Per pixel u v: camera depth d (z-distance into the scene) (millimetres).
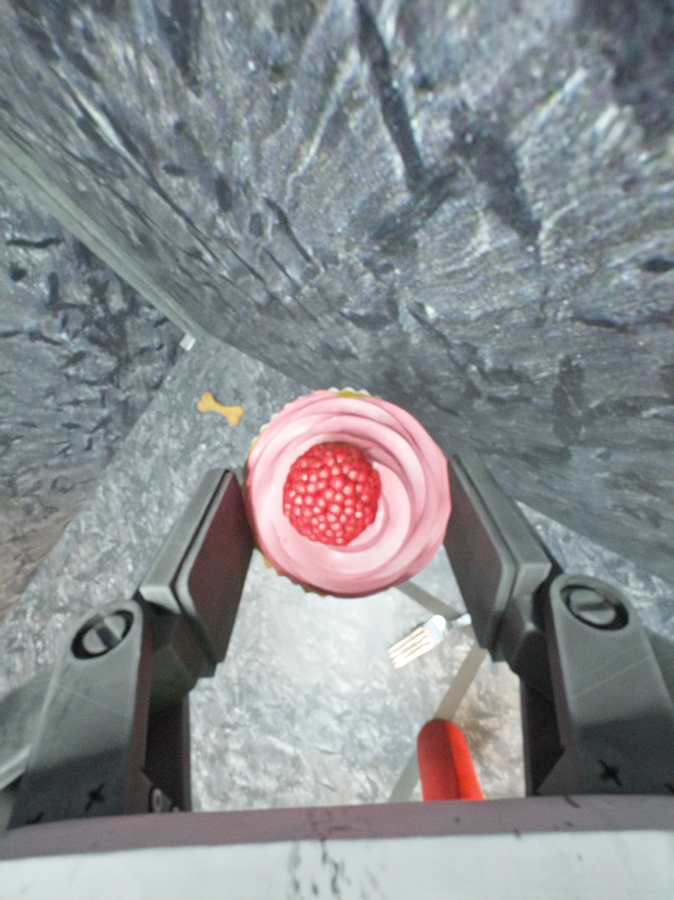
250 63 102
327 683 416
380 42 81
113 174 217
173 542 70
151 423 514
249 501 101
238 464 483
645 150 73
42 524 463
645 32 59
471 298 142
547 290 118
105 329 405
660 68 62
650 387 133
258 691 425
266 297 264
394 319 191
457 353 187
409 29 76
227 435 494
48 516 465
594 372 143
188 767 60
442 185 104
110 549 487
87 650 56
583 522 351
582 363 142
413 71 82
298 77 99
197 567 68
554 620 53
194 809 411
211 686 434
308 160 123
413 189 111
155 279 401
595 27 62
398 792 385
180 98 130
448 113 86
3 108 216
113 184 230
